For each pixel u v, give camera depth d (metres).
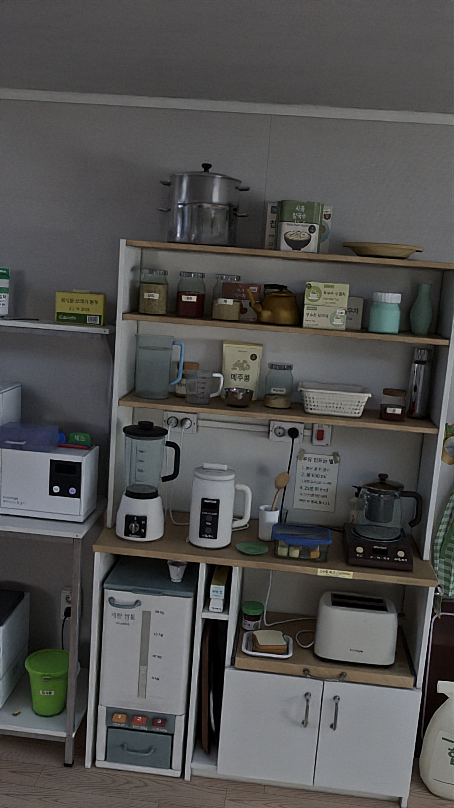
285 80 2.296
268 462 2.811
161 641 2.537
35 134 2.717
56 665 2.692
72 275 2.790
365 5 1.627
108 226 2.748
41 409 2.888
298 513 2.834
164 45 2.029
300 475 2.807
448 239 2.648
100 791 2.526
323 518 2.828
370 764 2.517
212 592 2.499
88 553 2.969
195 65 2.204
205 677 2.588
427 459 2.631
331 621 2.508
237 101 2.608
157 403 2.561
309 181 2.658
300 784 2.606
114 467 2.602
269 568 2.432
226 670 2.508
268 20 1.768
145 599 2.517
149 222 2.732
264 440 2.799
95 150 2.707
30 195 2.755
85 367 2.844
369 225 2.664
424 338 2.437
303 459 2.795
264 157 2.658
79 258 2.777
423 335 2.562
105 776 2.602
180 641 2.530
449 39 1.807
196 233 2.447
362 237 2.673
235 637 2.662
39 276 2.802
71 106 2.689
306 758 2.535
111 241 2.756
